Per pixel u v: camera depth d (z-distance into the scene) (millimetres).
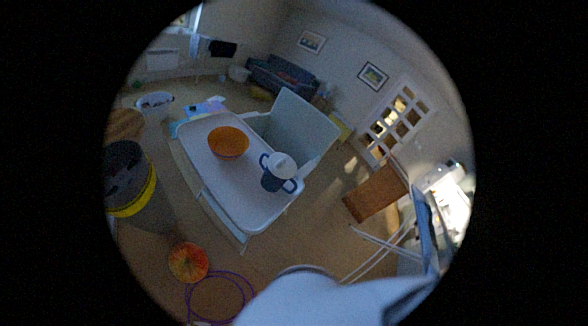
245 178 355
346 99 2603
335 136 516
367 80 2121
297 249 1022
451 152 1521
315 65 2578
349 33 1759
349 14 1218
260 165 370
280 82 2426
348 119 2792
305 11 1863
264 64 2533
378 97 2166
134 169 95
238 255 240
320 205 1438
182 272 127
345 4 993
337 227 1348
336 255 1122
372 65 1900
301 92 2407
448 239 820
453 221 1152
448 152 1571
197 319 117
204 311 133
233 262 226
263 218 311
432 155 1851
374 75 1980
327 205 1484
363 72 2081
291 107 569
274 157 321
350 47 1935
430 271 295
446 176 1424
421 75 1389
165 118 1138
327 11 1469
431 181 1742
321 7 1405
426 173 2022
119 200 63
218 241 239
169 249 174
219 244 236
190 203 255
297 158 675
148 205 103
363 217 1483
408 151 2206
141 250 137
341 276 986
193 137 348
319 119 523
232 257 232
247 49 2450
